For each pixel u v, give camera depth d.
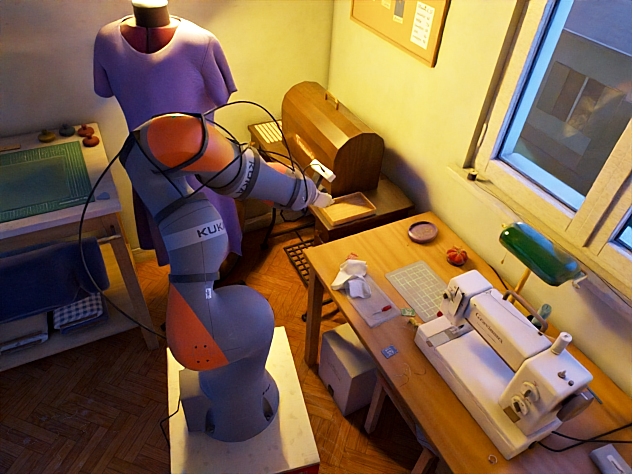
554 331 1.444
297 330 2.285
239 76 2.155
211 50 1.434
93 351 2.135
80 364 2.081
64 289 1.563
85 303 1.949
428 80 1.695
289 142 2.094
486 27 1.393
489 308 1.129
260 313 0.989
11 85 1.753
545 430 1.110
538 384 0.999
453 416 1.213
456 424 1.197
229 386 1.081
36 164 1.708
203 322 0.933
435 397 1.252
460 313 1.205
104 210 1.551
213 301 0.958
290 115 1.994
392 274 1.594
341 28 2.141
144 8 1.338
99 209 1.540
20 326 1.846
